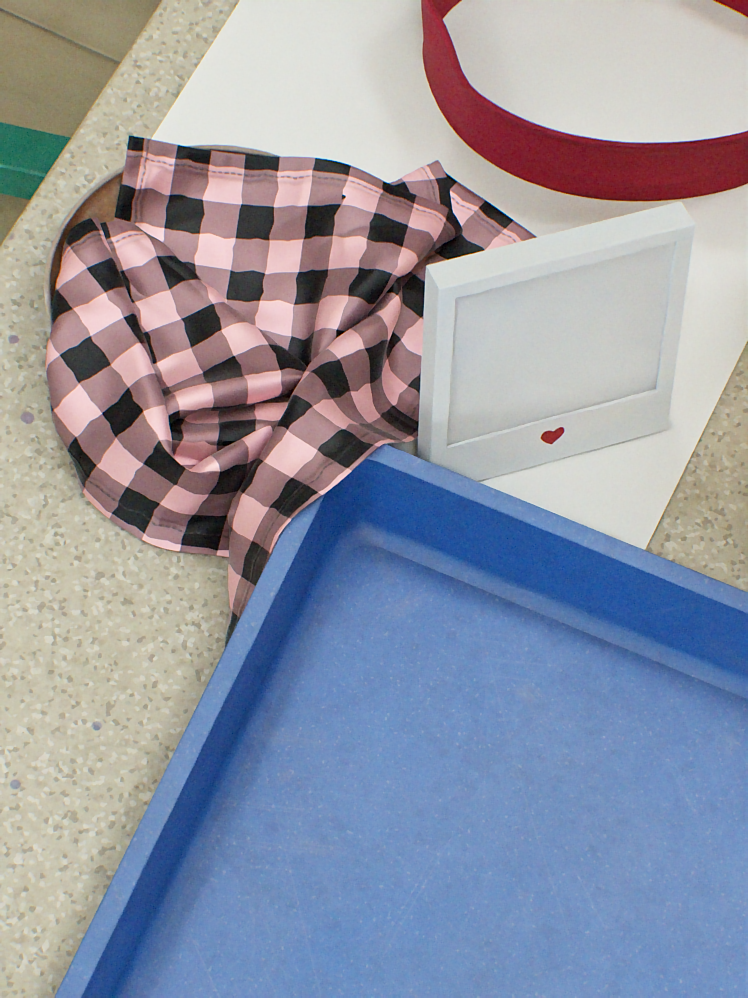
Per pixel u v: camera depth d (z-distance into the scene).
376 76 1.350
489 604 1.226
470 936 1.157
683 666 1.220
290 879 1.160
